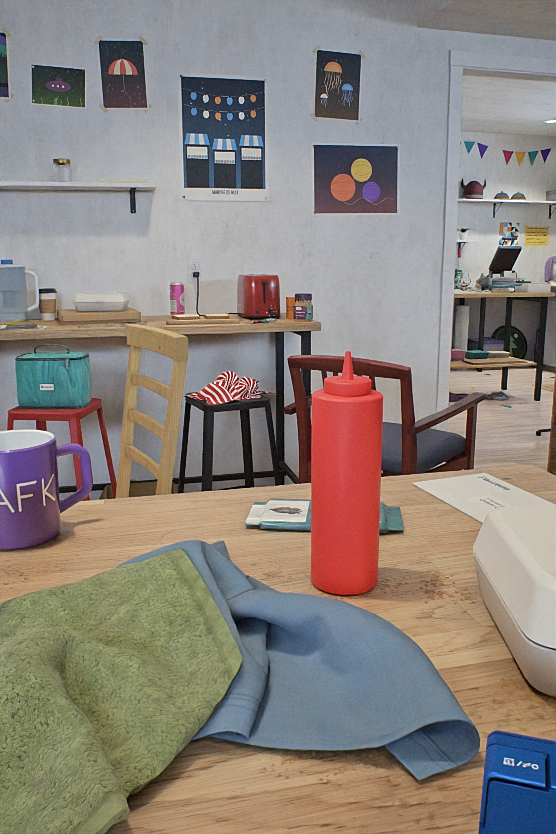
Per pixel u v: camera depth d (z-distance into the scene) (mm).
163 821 325
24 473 620
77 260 3154
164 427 1805
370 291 3517
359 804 335
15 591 555
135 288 3241
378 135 3357
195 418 3442
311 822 324
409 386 2264
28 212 3061
